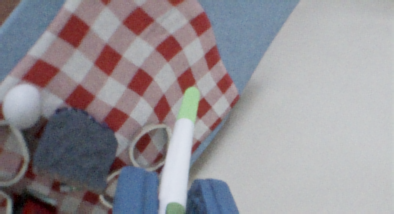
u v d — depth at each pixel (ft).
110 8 0.400
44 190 0.542
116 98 0.637
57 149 0.460
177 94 0.852
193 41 0.730
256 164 1.369
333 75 1.437
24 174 0.441
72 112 0.485
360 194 1.120
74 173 0.534
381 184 1.099
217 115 1.122
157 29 0.583
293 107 1.435
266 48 1.059
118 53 0.534
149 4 0.489
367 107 1.273
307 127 1.351
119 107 0.670
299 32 1.732
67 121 0.473
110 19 0.427
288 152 1.331
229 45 0.879
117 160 0.794
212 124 1.135
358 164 1.176
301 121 1.379
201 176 1.468
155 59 0.664
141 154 0.886
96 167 0.613
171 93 0.825
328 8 1.791
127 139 0.782
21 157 0.408
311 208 1.178
